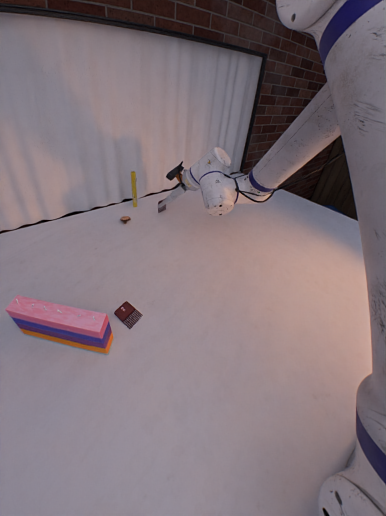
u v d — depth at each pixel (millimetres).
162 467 267
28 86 652
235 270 655
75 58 690
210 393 362
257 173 583
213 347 442
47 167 801
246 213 984
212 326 487
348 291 567
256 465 264
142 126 944
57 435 295
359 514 115
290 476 247
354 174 174
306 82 1564
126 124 904
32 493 227
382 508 108
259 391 361
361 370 376
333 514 134
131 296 563
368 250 161
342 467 248
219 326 487
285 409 331
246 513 216
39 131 731
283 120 1623
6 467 249
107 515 215
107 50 729
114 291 576
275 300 551
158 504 228
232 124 1271
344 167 2421
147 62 832
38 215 877
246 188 649
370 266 159
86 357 417
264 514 214
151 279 619
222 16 951
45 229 834
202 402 349
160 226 875
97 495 233
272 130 1602
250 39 1098
